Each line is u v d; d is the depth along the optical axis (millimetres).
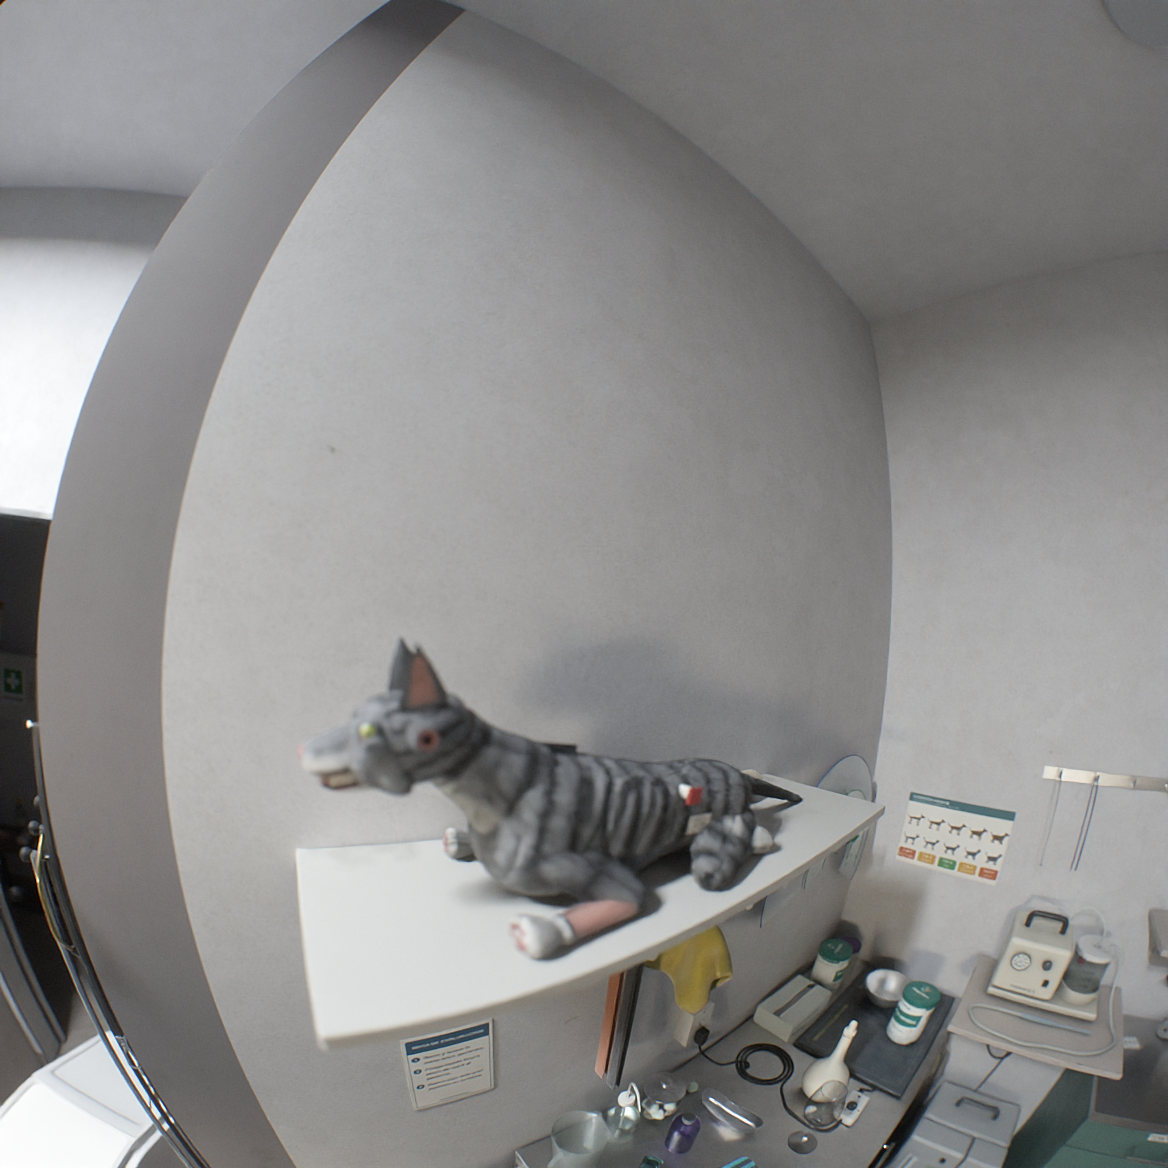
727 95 629
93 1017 178
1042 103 296
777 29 411
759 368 875
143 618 300
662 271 705
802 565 951
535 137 533
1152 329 547
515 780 352
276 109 283
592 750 614
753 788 599
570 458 591
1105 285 640
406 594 467
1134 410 658
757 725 851
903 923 1079
